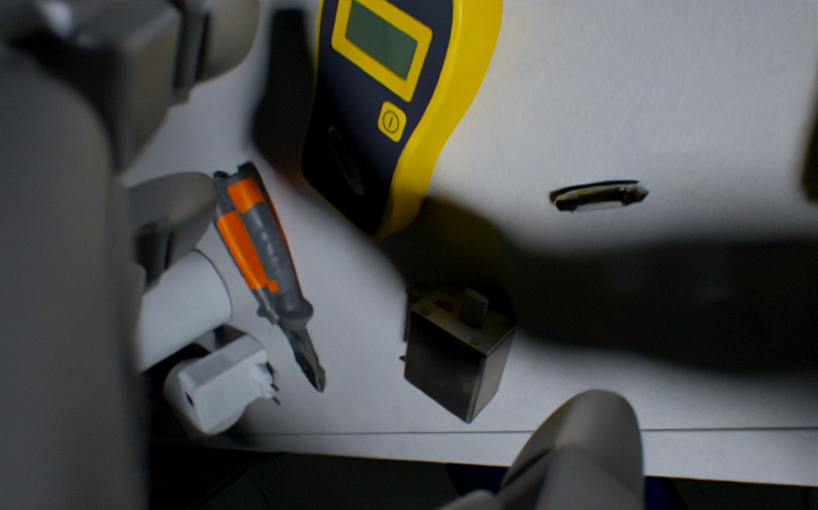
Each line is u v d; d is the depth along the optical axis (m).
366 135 0.194
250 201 0.294
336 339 0.335
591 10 0.144
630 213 0.160
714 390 0.165
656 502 0.614
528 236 0.192
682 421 0.178
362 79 0.183
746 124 0.130
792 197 0.129
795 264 0.134
